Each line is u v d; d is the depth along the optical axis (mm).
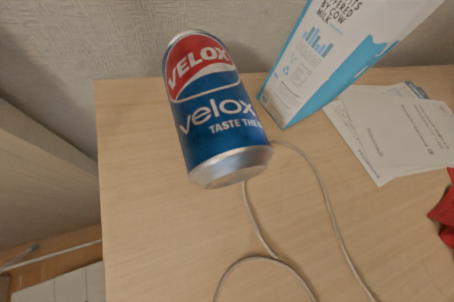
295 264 132
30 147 185
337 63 111
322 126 199
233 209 138
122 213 120
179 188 135
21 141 173
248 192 147
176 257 117
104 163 130
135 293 105
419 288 146
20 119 173
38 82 168
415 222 173
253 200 145
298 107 151
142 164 136
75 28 137
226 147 88
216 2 149
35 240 711
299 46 120
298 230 143
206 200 136
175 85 112
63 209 427
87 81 182
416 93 274
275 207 147
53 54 149
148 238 117
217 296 110
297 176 164
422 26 257
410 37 272
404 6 80
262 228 137
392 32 91
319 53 111
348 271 139
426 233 171
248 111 102
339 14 94
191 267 116
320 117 204
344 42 100
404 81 284
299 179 163
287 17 181
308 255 137
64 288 546
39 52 145
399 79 283
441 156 222
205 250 122
